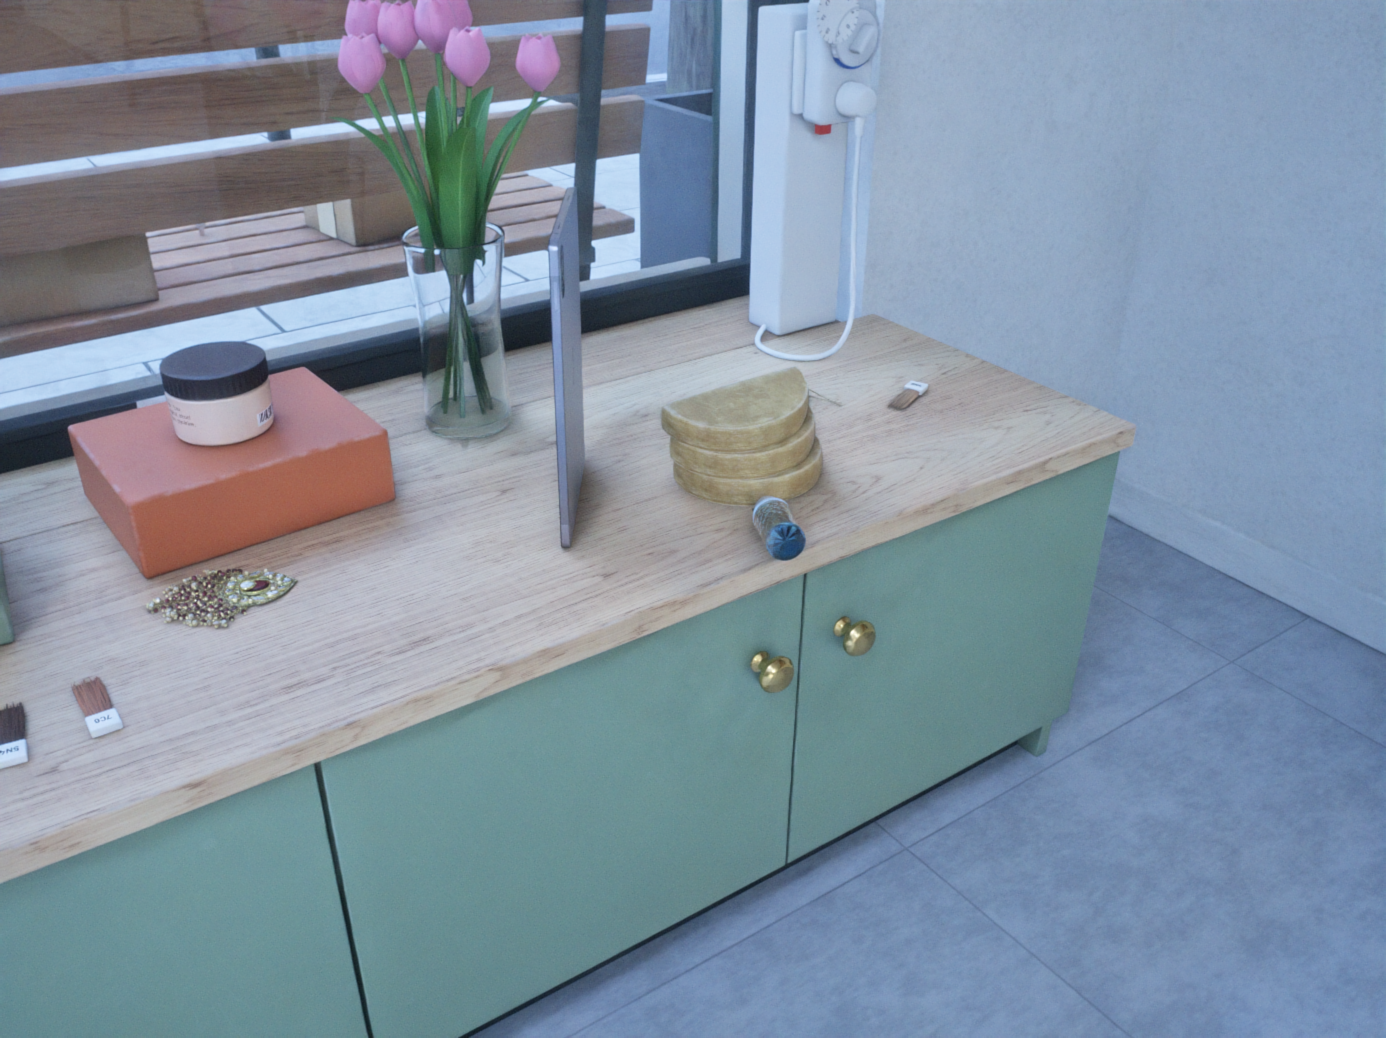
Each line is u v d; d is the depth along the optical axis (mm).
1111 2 1553
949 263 1579
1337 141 1514
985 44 1457
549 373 1333
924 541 1120
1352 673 1608
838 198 1395
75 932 773
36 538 1021
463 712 886
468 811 929
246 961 864
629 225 1857
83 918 772
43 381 2447
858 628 1072
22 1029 779
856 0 1228
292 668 866
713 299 1541
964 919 1244
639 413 1243
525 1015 1141
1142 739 1492
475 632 906
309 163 1516
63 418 1140
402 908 931
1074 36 1539
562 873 1021
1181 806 1388
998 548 1195
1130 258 1801
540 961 1053
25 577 968
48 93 1300
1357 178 1507
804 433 1077
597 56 1636
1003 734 1352
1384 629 1634
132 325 1497
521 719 922
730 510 1068
